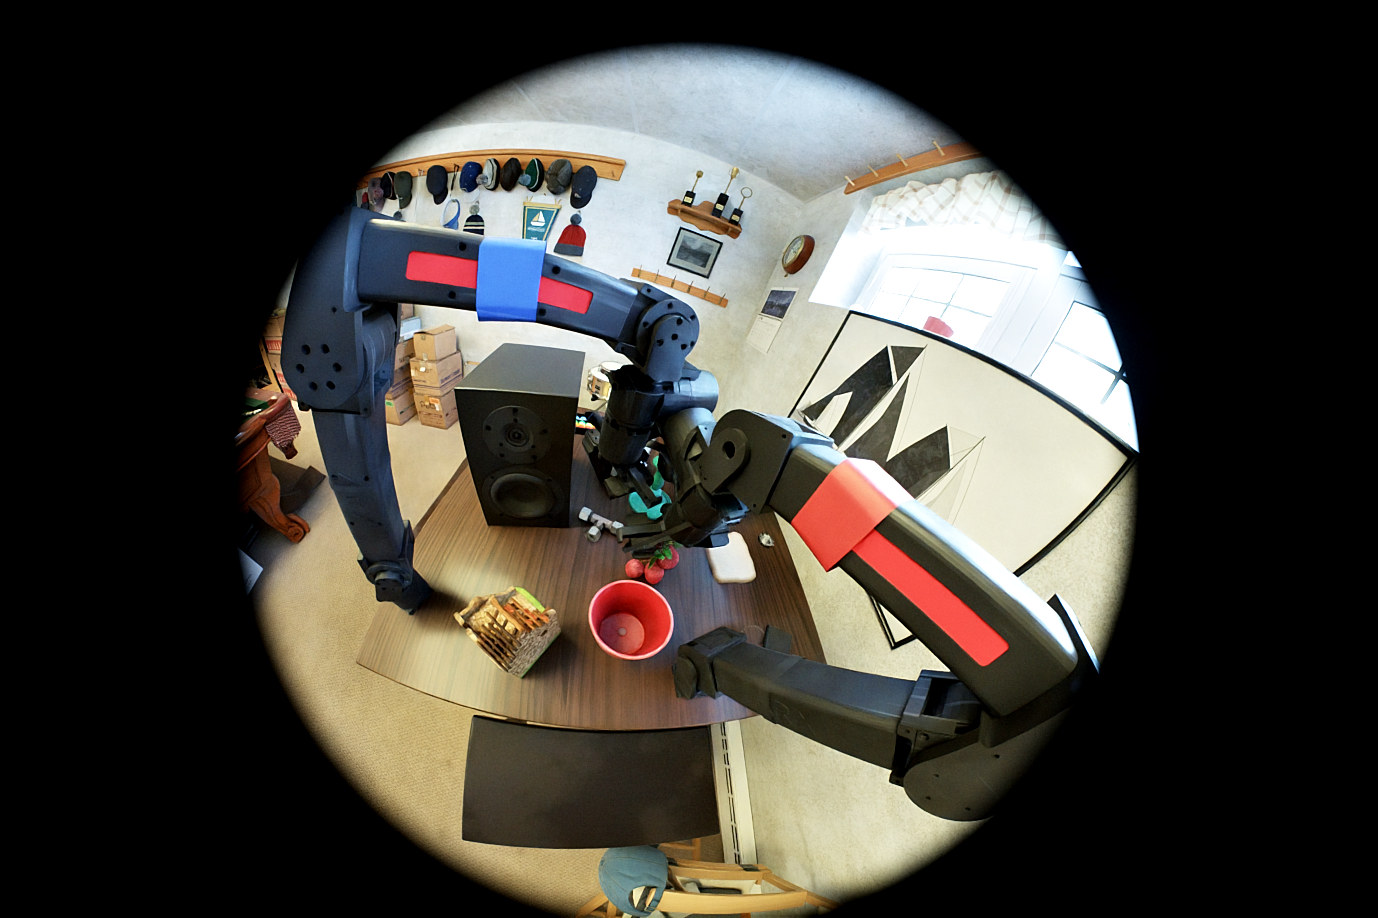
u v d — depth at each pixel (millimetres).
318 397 55
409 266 62
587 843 160
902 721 77
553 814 184
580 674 282
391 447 1187
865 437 607
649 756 314
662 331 177
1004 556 235
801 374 953
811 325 911
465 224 807
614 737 326
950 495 361
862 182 500
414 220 618
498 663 184
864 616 501
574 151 662
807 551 761
